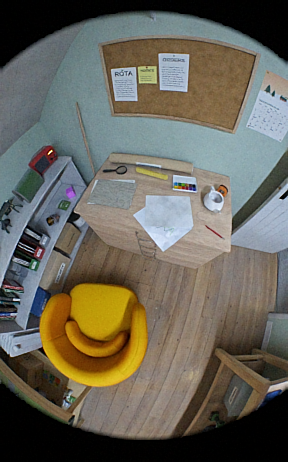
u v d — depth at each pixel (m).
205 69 0.395
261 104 0.433
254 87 0.376
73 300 1.018
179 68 0.428
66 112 0.791
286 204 0.719
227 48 0.256
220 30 0.187
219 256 1.482
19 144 0.790
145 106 0.678
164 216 0.820
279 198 0.703
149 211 0.839
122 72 0.498
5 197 0.821
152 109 0.687
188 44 0.300
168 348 1.090
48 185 0.919
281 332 0.801
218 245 0.730
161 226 0.794
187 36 0.260
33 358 0.801
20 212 0.827
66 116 0.825
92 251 1.573
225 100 0.504
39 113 0.768
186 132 0.778
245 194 1.050
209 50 0.298
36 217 1.209
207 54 0.320
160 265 1.479
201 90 0.504
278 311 1.102
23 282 0.968
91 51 0.380
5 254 0.683
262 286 1.275
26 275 0.998
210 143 0.788
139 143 0.962
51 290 1.305
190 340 1.113
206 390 0.804
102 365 0.625
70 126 0.915
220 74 0.391
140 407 0.743
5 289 0.732
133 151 1.046
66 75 0.513
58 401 0.600
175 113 0.674
